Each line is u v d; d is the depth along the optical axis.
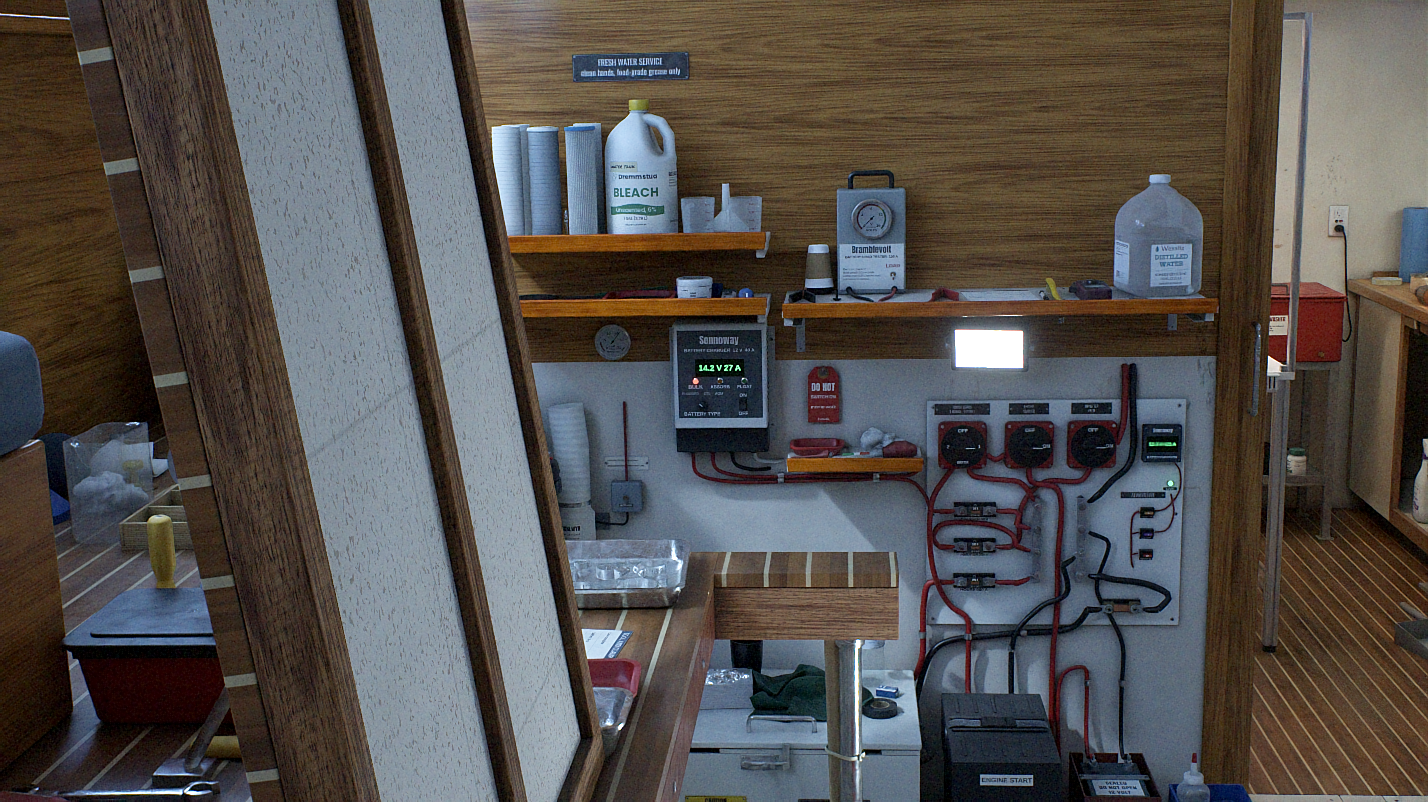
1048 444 3.692
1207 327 3.654
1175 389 3.688
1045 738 3.549
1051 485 3.722
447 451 1.175
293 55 1.006
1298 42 6.044
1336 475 6.360
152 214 0.839
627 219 3.529
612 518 3.851
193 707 1.695
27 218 2.775
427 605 1.114
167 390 0.857
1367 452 6.100
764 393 3.672
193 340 0.851
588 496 3.768
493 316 1.426
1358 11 6.006
